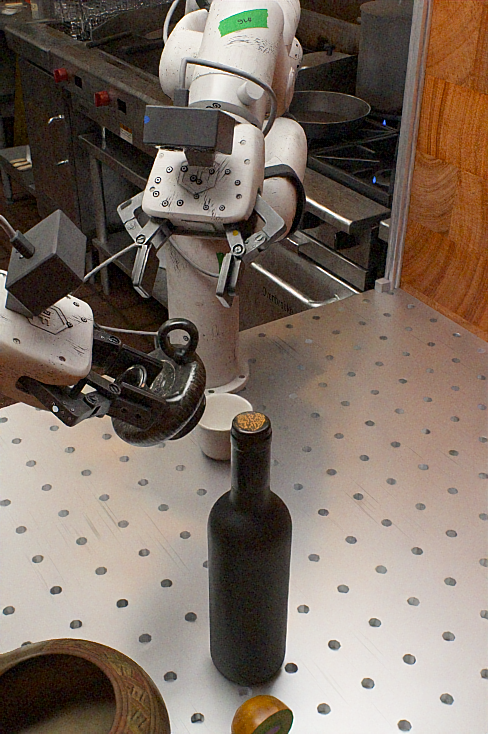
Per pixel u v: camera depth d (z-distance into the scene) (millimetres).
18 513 981
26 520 972
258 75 792
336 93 2171
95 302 3229
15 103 4281
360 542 947
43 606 869
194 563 920
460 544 946
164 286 2866
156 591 887
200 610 867
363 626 851
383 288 1418
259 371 1227
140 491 1014
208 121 702
